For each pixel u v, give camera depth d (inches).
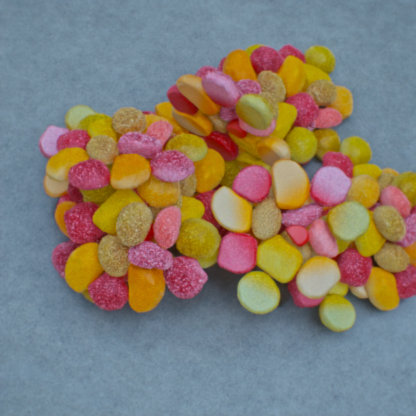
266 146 17.85
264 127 17.11
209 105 17.86
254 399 18.08
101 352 18.20
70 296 18.81
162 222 16.69
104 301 17.17
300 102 20.51
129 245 16.62
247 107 16.82
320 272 17.04
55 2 23.58
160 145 16.87
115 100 21.95
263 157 18.41
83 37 23.00
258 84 20.13
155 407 17.70
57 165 16.48
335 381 18.55
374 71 23.78
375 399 18.44
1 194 19.98
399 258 18.81
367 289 19.02
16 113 21.31
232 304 19.24
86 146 17.11
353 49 24.14
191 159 17.16
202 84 17.25
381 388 18.60
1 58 22.22
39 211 19.87
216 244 16.97
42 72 22.14
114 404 17.61
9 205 19.85
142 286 17.01
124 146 16.90
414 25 25.07
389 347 19.18
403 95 23.44
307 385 18.42
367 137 22.43
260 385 18.28
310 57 22.06
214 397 17.99
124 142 16.83
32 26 22.98
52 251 19.35
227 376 18.29
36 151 20.77
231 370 18.38
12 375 17.64
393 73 23.85
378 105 23.10
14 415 17.18
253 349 18.71
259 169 17.78
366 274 18.67
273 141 17.75
